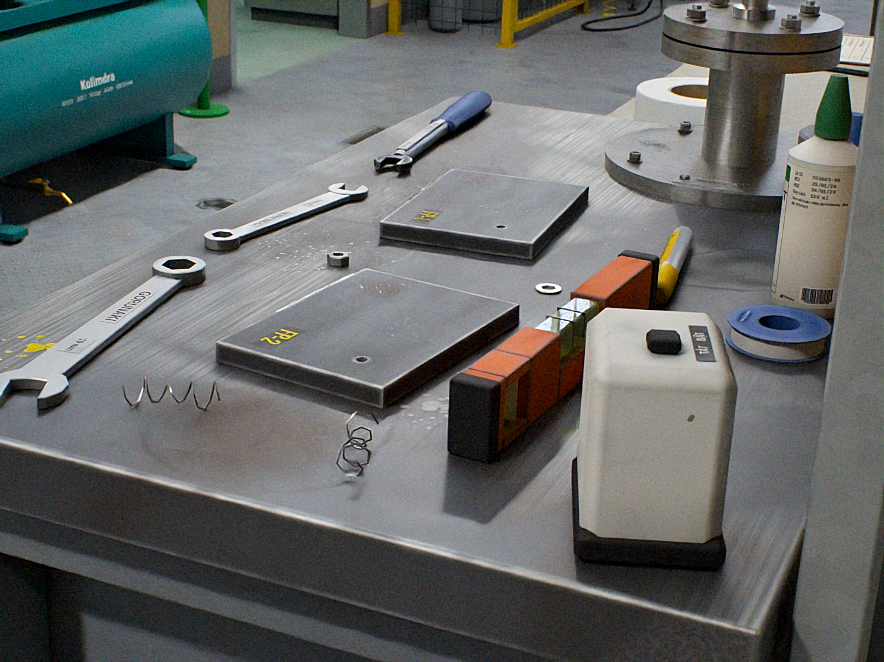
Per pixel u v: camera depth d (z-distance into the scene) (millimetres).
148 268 966
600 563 639
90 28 3806
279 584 690
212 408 772
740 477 718
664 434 614
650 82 1800
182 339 857
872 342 572
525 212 1064
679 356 621
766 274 993
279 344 823
